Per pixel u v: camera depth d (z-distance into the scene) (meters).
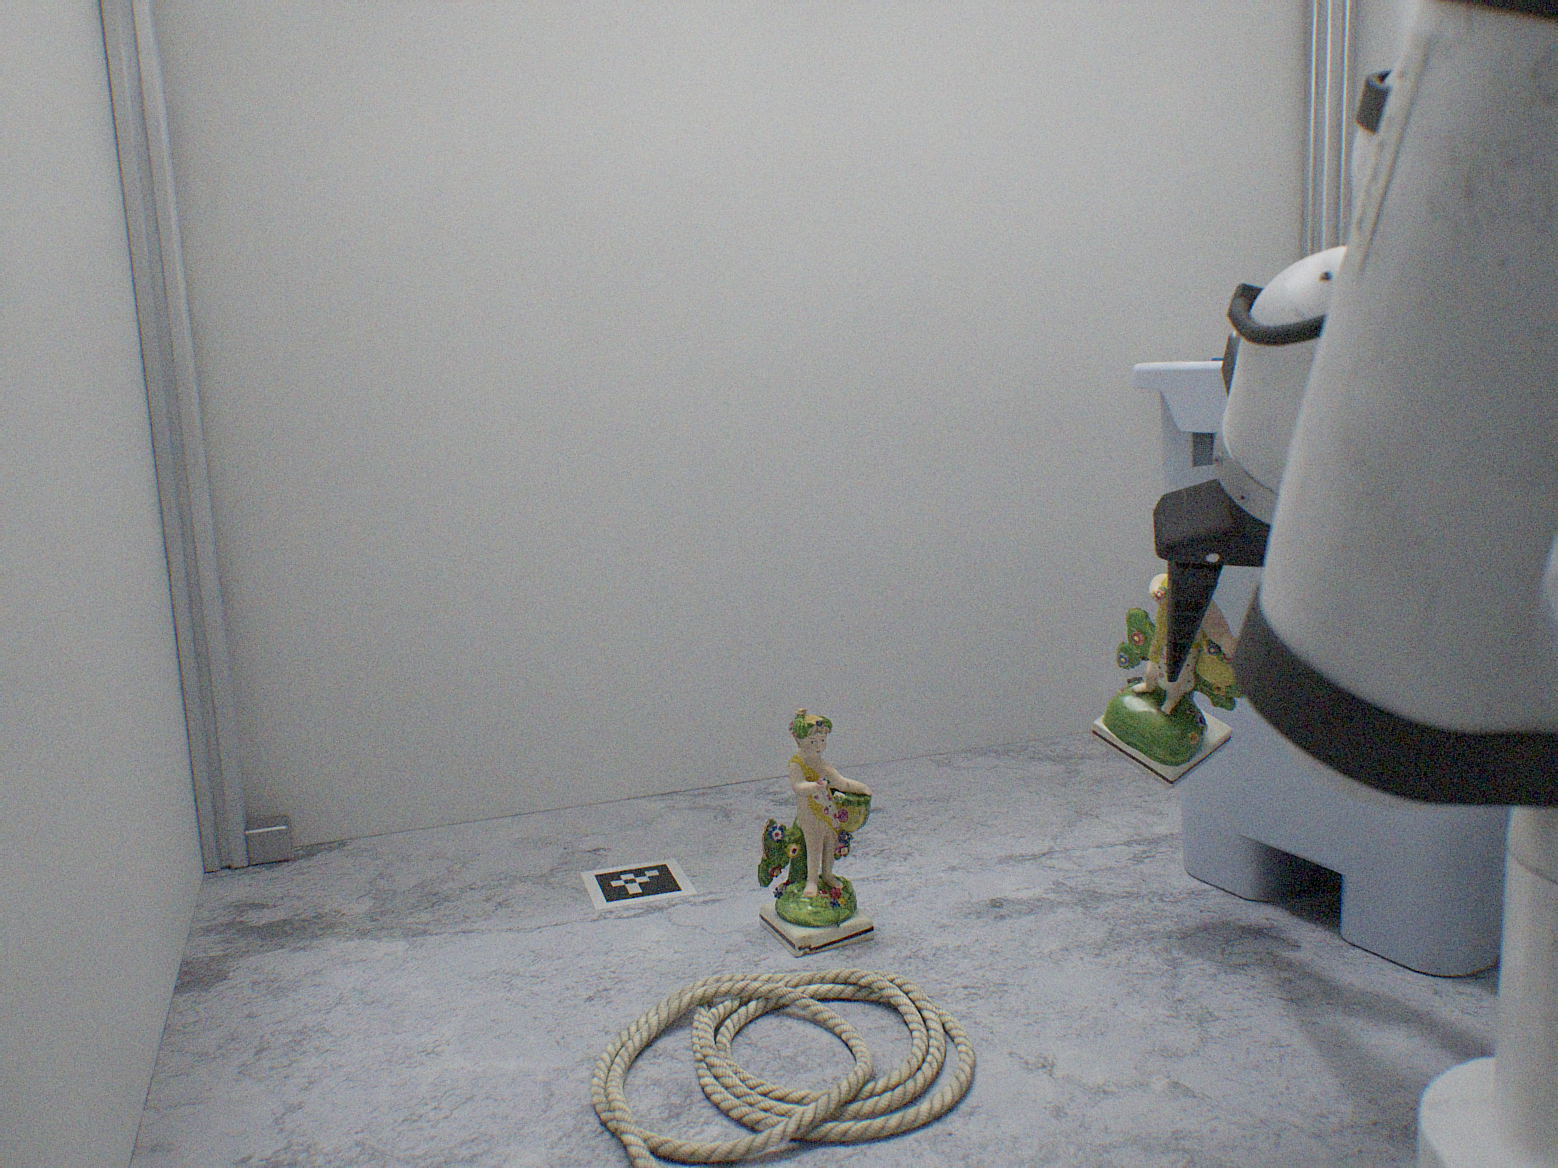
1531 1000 0.409
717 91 1.019
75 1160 0.503
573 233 1.000
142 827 0.719
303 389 0.957
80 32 0.770
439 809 1.032
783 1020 0.707
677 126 1.013
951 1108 0.618
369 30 0.936
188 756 0.932
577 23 0.979
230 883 0.935
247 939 0.840
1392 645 0.327
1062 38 1.102
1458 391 0.295
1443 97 0.287
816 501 1.093
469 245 0.978
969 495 1.136
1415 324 0.301
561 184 0.992
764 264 1.050
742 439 1.065
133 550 0.780
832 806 0.793
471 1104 0.639
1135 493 1.188
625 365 1.027
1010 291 1.120
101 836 0.609
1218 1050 0.658
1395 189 0.304
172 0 0.895
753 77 1.026
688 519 1.061
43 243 0.608
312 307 0.950
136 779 0.715
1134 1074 0.640
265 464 0.956
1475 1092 0.460
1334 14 1.145
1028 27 1.091
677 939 0.812
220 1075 0.676
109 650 0.673
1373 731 0.338
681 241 1.027
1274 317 0.502
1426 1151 0.437
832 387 1.083
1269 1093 0.618
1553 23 0.262
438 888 0.909
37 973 0.474
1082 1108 0.613
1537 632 0.328
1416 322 0.300
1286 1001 0.703
